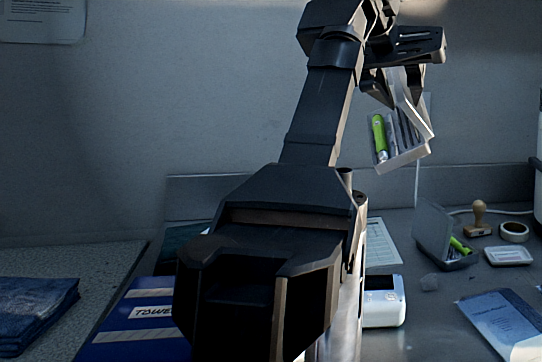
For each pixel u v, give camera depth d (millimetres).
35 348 761
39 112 1047
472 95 1291
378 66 631
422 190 1246
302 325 296
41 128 1049
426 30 639
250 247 309
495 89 1307
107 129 1080
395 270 956
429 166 1252
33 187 1047
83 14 1062
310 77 453
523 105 1328
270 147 1166
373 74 650
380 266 962
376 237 1074
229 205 363
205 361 276
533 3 1329
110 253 1035
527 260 993
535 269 987
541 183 1127
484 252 1043
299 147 401
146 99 1098
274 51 1164
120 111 1086
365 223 646
